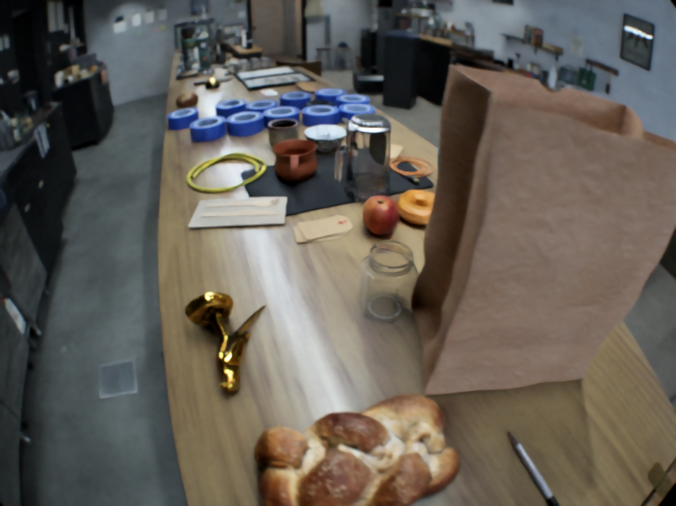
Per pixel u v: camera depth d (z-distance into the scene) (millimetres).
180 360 478
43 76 2973
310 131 1025
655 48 1801
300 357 491
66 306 1780
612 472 299
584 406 393
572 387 421
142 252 2188
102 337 1631
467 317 348
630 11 1865
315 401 437
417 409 369
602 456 324
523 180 254
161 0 4645
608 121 356
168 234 714
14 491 729
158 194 2773
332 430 340
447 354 394
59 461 1044
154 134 3930
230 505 320
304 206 783
